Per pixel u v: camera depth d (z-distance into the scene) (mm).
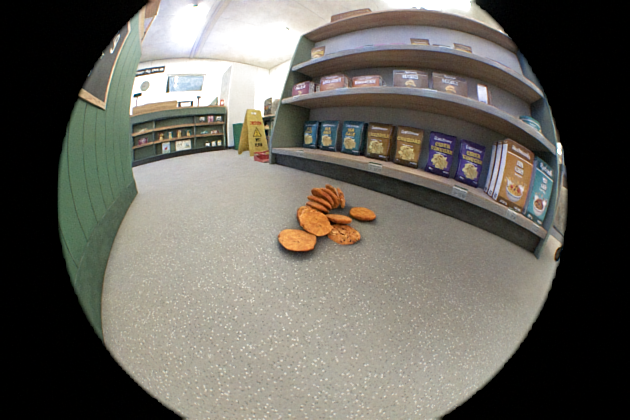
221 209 466
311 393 74
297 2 1130
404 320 164
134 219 306
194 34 1320
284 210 499
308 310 194
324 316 185
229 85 2235
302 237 342
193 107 1883
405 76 530
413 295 207
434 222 467
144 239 248
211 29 1401
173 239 286
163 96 2221
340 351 132
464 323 114
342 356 124
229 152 2198
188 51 1869
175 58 1868
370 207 566
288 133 1278
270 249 320
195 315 144
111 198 212
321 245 347
